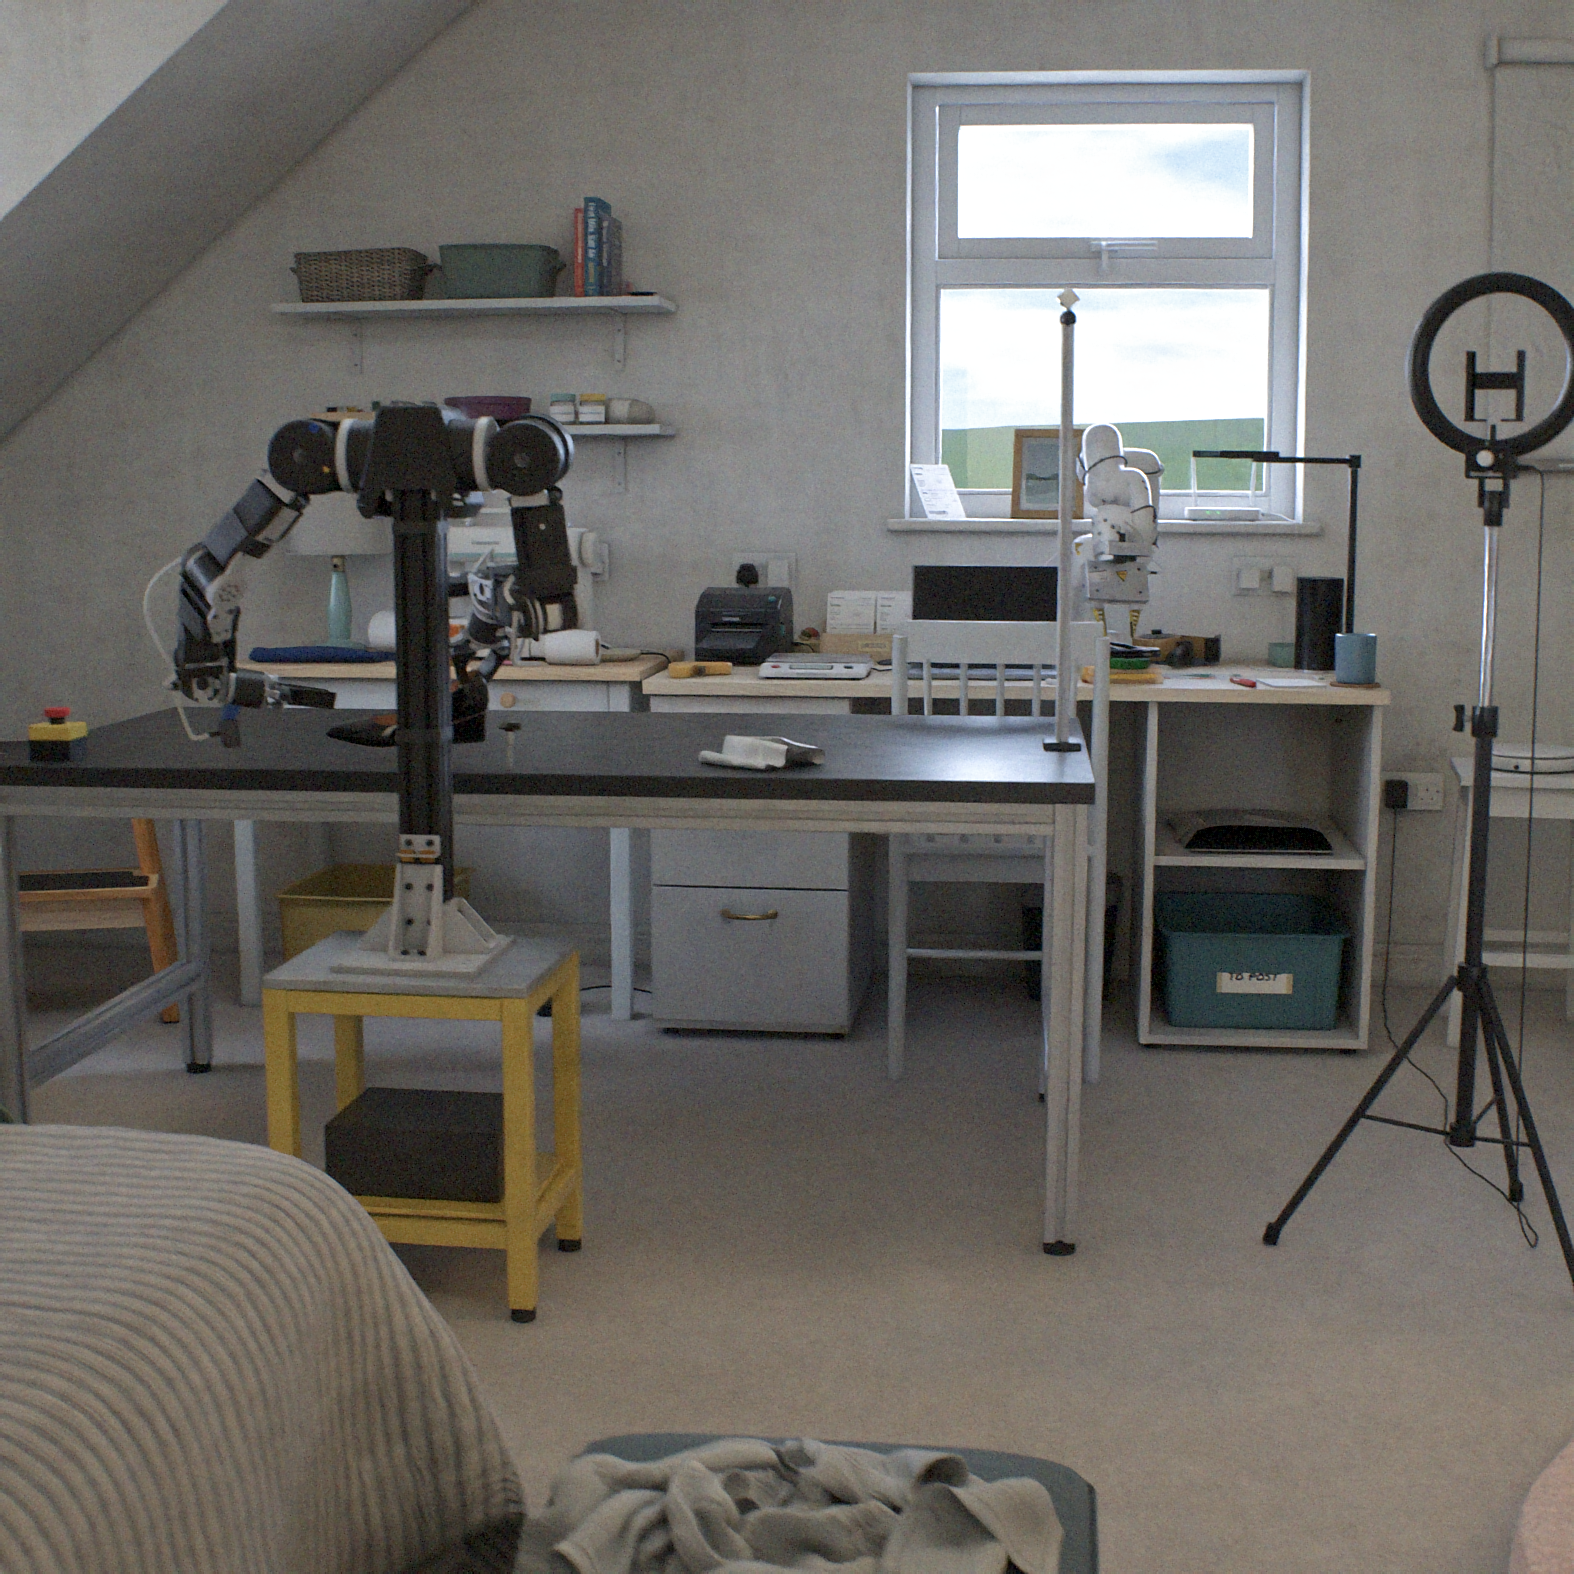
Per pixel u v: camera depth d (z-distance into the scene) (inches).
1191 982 171.95
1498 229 182.64
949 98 194.30
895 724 150.34
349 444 115.21
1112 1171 141.29
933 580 181.09
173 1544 48.56
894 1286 121.02
